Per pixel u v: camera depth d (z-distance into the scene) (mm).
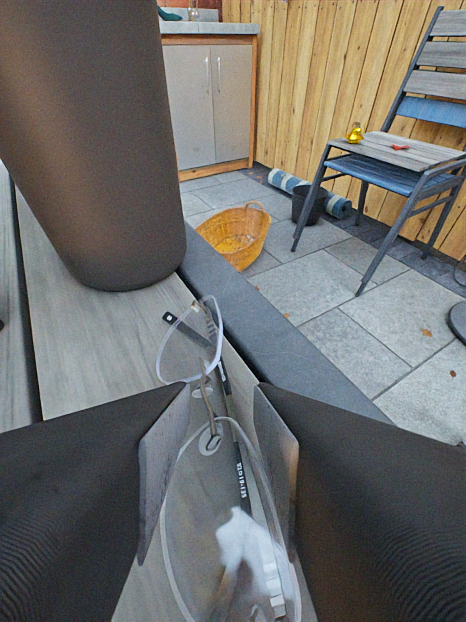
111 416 51
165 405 65
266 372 125
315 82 1698
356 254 1520
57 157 102
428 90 1120
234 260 1305
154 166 122
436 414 877
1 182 288
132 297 160
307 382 121
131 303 156
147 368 126
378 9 1274
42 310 152
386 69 1346
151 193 127
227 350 133
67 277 173
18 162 105
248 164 2476
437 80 1091
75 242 130
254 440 104
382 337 1102
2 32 77
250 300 158
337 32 1469
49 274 175
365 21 1338
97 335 140
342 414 57
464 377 972
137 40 94
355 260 1480
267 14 1791
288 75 1845
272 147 2251
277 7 1710
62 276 174
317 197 1753
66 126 95
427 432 837
